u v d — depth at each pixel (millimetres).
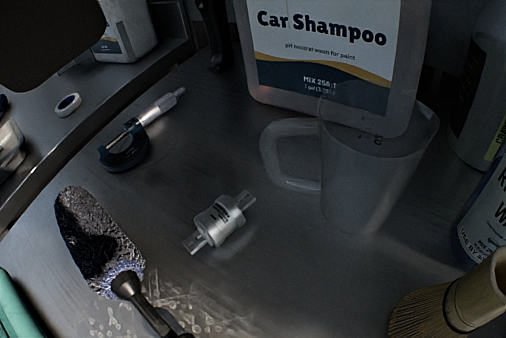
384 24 185
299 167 267
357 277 192
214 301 198
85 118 391
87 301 206
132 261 191
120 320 194
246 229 234
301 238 221
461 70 266
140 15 435
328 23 212
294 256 213
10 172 336
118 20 407
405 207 221
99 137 349
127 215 260
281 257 214
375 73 222
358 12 190
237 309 192
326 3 198
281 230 229
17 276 227
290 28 235
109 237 196
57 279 222
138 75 446
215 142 305
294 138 292
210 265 218
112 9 389
